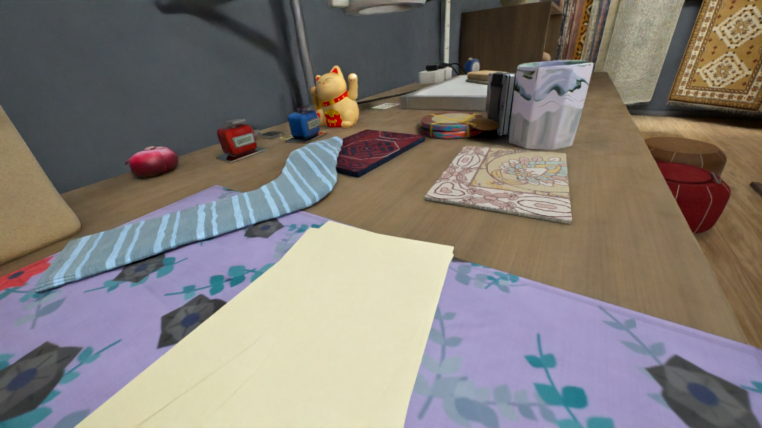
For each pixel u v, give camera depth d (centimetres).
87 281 20.7
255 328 15.1
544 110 34.0
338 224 23.8
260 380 12.8
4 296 19.9
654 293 15.4
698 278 16.0
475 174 30.3
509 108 41.1
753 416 10.1
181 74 51.2
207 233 24.1
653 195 24.3
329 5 48.5
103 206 32.8
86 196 36.2
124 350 15.1
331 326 15.0
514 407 11.2
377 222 24.5
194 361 13.8
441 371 12.8
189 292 18.7
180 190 35.1
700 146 181.6
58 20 37.6
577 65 31.2
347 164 35.3
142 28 45.3
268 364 13.4
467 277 17.7
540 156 33.1
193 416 11.6
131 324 16.7
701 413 10.4
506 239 20.9
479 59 161.8
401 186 30.4
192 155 48.9
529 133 36.0
